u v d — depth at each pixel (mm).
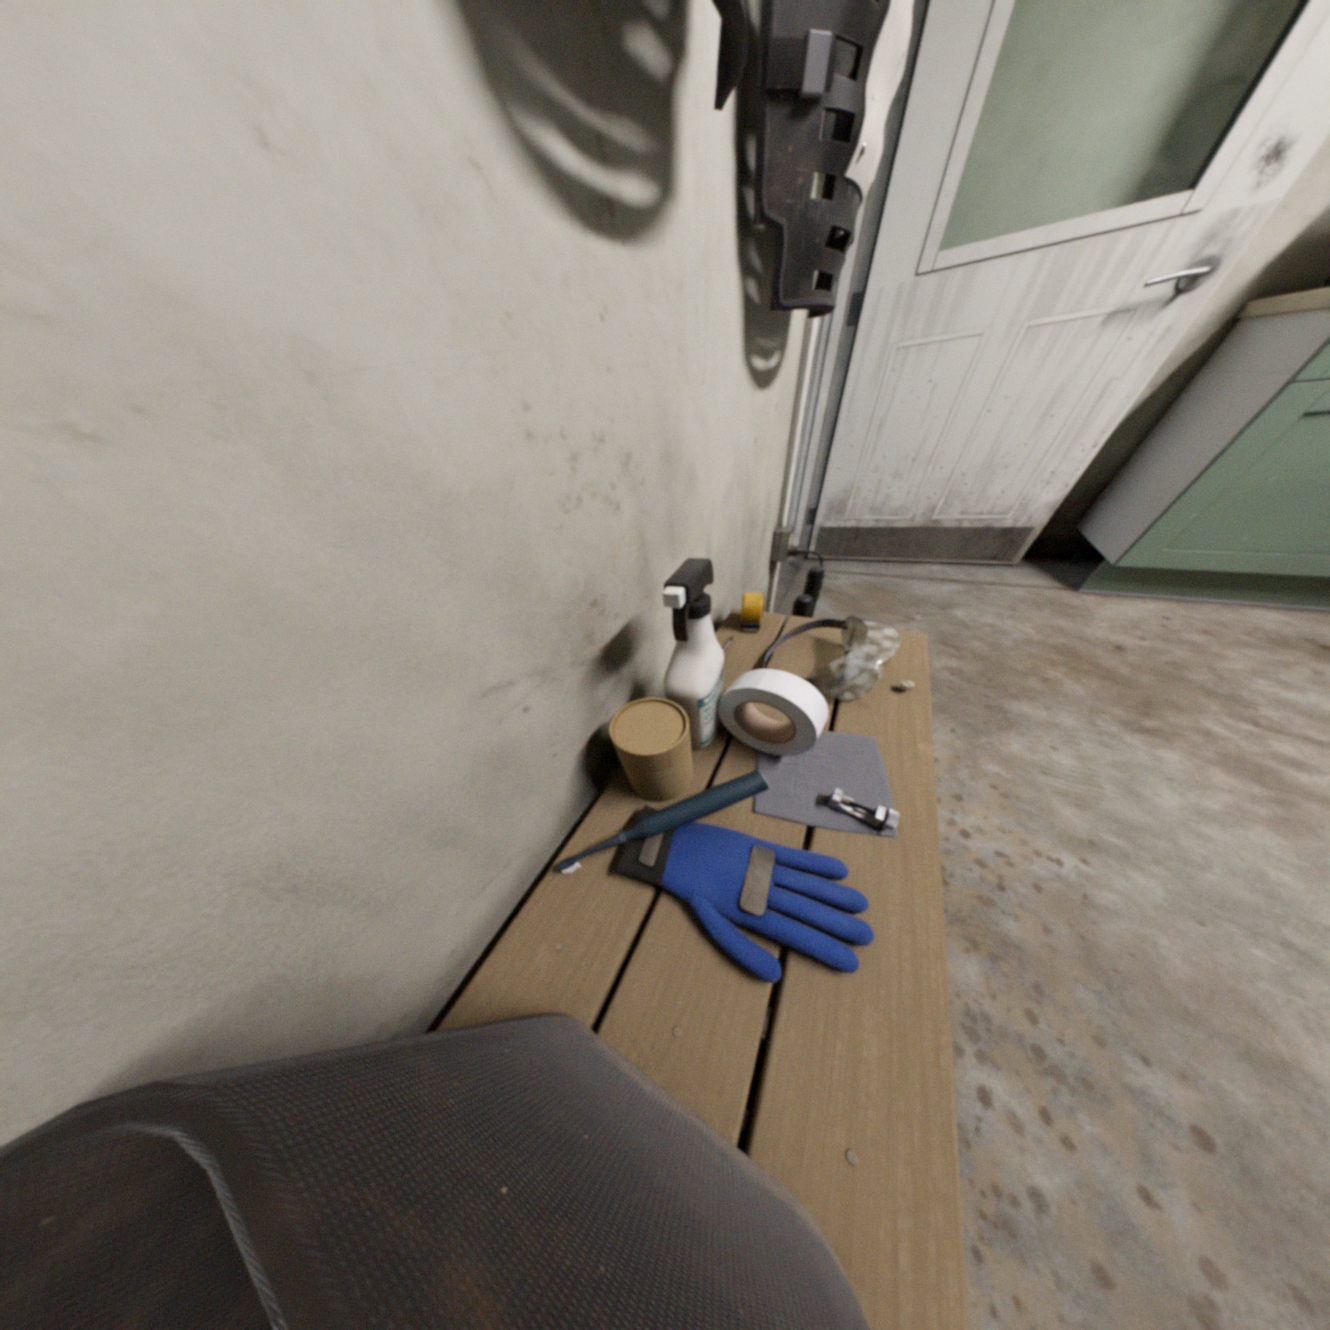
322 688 165
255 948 170
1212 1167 413
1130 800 740
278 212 118
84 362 97
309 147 119
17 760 104
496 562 228
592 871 350
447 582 203
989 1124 454
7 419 90
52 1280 87
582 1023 261
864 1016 251
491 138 163
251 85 107
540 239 196
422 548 186
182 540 119
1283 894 594
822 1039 244
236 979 166
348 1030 227
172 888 139
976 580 1510
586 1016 268
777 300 424
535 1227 90
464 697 235
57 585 102
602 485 298
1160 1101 452
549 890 341
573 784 394
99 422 101
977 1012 531
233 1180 69
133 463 107
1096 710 924
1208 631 1102
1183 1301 359
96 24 87
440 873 259
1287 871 617
